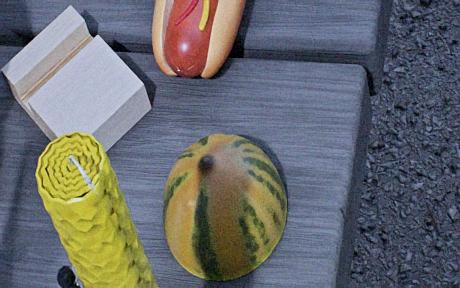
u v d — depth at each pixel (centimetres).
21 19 76.1
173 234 65.6
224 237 64.2
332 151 68.0
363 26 71.3
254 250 64.9
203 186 64.1
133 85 70.0
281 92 70.3
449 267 149.2
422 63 162.7
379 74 72.7
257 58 73.1
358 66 70.2
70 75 71.1
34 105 70.7
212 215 64.0
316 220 66.3
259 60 71.6
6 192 70.7
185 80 71.9
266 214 64.8
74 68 71.3
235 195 64.0
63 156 45.6
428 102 160.0
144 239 67.7
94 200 44.8
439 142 157.1
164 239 67.5
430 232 151.7
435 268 149.5
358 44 70.9
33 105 70.7
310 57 72.1
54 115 70.1
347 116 68.8
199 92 71.3
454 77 160.9
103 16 75.1
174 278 66.3
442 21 165.1
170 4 71.1
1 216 70.0
